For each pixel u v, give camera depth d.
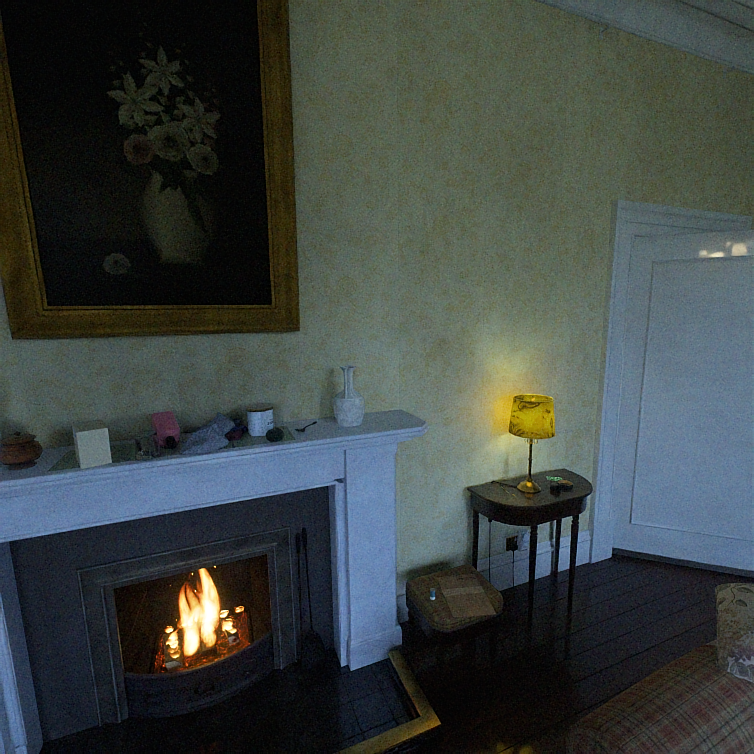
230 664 1.913
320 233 1.921
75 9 1.410
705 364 2.644
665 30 2.506
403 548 2.350
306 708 1.864
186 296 1.709
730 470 2.685
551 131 2.324
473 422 2.409
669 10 2.432
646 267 2.676
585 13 2.280
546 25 2.215
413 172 2.050
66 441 1.659
